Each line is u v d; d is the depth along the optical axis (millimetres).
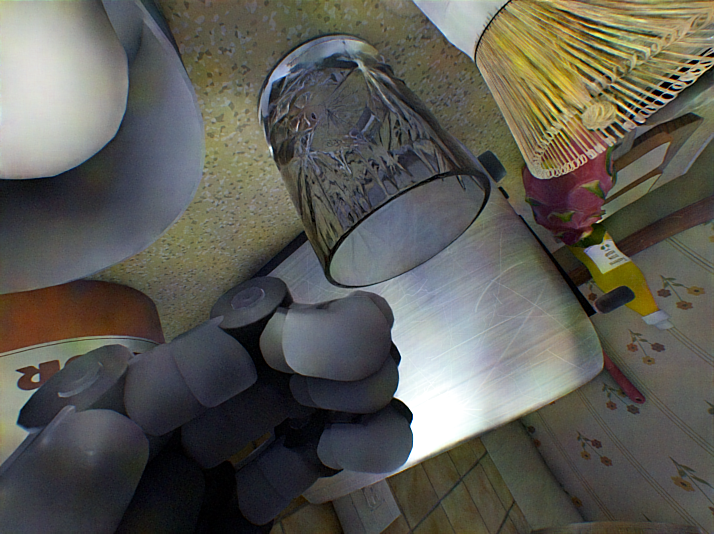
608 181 322
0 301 214
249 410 60
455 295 225
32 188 131
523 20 127
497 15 135
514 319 210
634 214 1004
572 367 199
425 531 574
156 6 84
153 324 276
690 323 933
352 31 178
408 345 237
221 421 59
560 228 347
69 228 125
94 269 119
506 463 901
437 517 614
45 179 134
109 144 140
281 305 51
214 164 211
